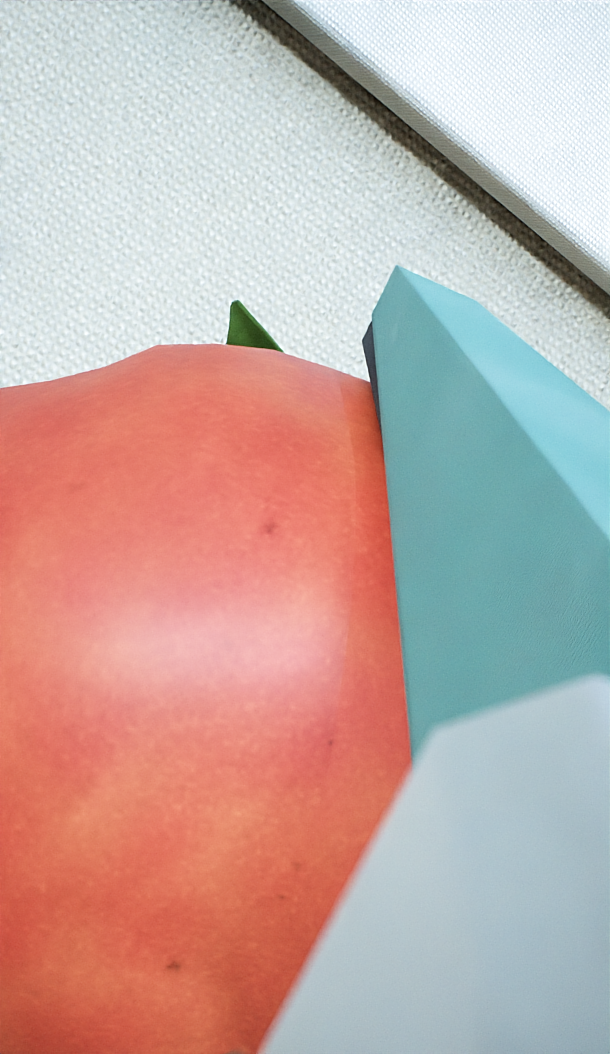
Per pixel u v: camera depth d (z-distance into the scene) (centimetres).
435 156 29.2
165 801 13.5
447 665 9.6
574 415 11.6
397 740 13.6
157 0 27.7
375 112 28.8
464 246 29.5
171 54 27.8
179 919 13.8
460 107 28.1
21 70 27.2
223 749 13.5
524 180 28.5
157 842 13.6
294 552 13.7
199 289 28.3
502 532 9.7
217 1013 14.2
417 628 10.4
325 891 13.7
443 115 28.1
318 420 14.5
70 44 27.4
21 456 14.4
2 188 27.3
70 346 27.8
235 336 16.4
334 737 13.5
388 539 13.9
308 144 28.6
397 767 13.6
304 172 28.6
